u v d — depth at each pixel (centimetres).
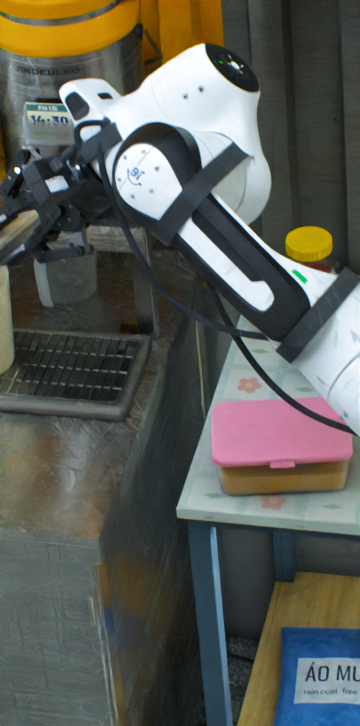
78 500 261.5
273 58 286.6
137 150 200.1
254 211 209.5
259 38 285.1
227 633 350.6
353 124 290.3
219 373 323.4
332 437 264.5
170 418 298.1
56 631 268.8
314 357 196.9
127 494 276.7
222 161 202.5
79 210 218.3
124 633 281.1
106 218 276.2
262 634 331.3
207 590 277.8
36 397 274.8
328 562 343.1
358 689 316.0
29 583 264.4
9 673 275.9
